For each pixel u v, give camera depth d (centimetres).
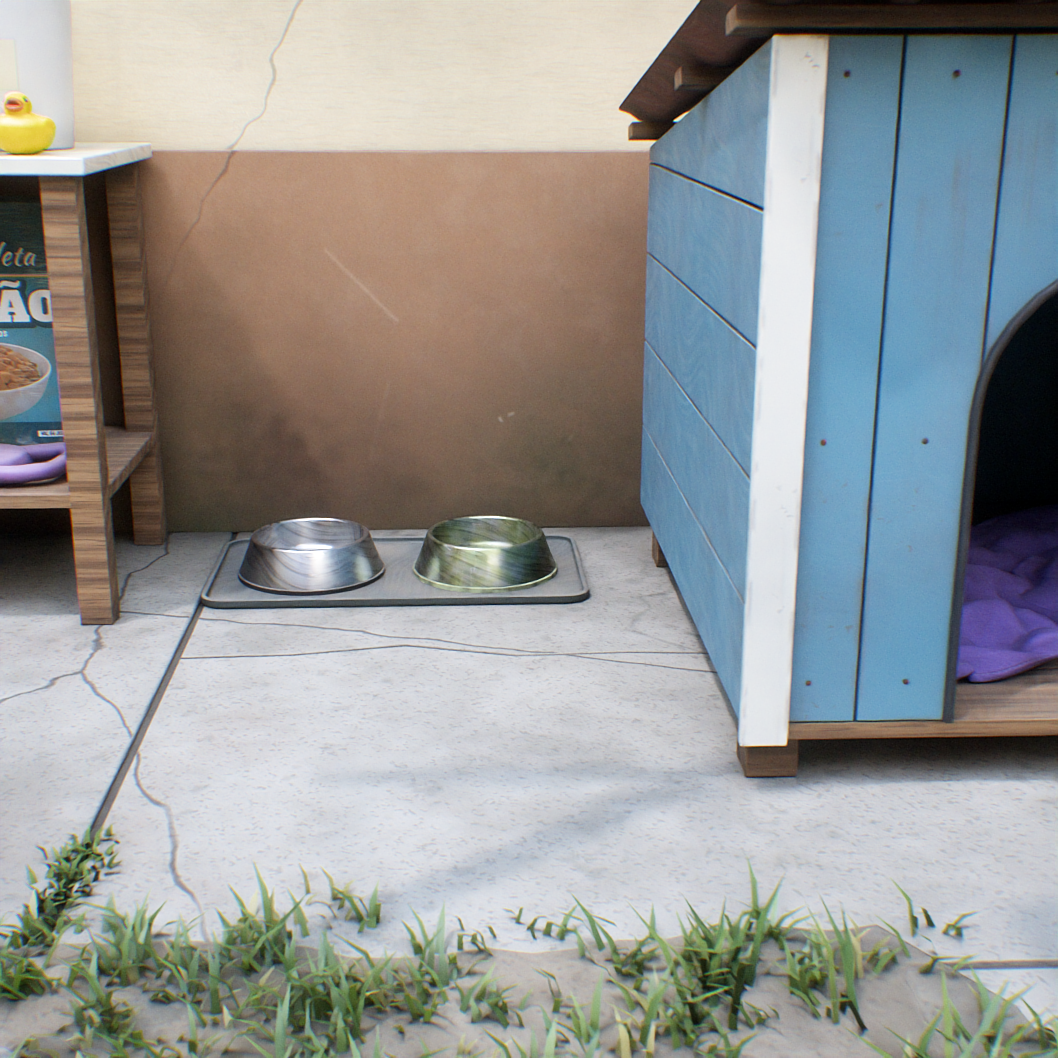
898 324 129.7
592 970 113.6
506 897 124.0
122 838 133.7
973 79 124.0
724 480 146.2
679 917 115.2
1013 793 142.3
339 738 153.7
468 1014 108.3
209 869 128.4
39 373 196.7
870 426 132.3
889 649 138.6
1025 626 157.1
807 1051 104.4
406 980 112.4
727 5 129.6
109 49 203.7
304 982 107.7
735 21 122.3
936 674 139.6
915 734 141.4
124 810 138.7
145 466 213.1
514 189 210.5
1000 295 129.4
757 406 130.0
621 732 155.2
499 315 215.6
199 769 146.9
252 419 218.3
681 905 122.9
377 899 123.7
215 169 207.8
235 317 213.8
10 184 207.1
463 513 224.0
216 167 207.7
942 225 127.4
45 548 215.2
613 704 162.1
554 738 153.8
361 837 133.8
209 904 123.0
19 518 220.9
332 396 217.9
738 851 131.5
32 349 195.7
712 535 153.4
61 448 192.8
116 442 205.5
